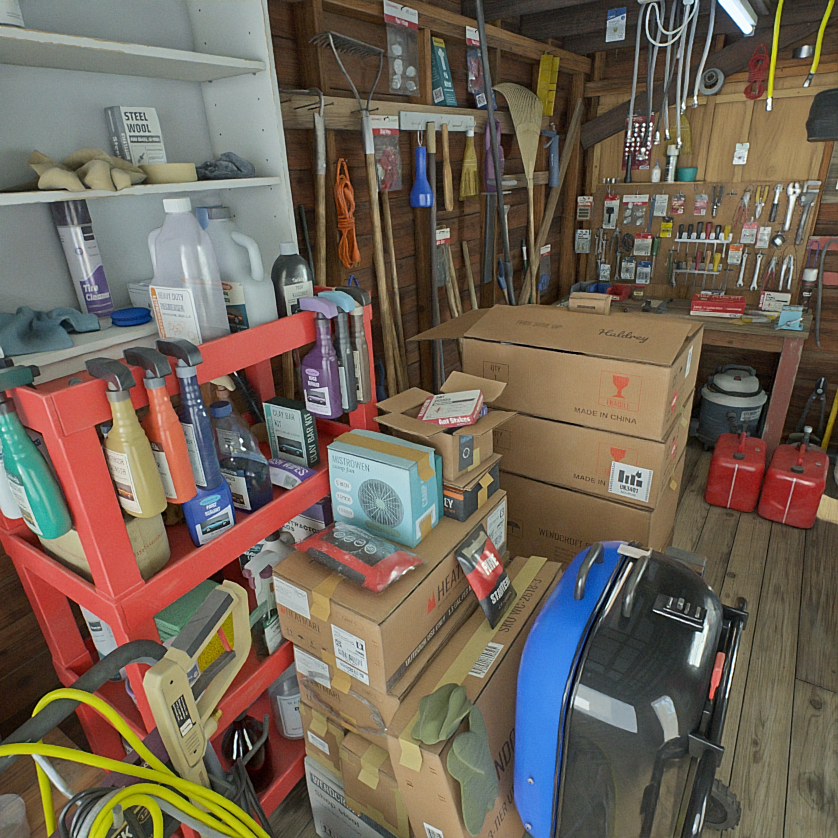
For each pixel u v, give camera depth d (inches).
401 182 92.19
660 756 36.02
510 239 129.76
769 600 93.31
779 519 111.44
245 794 42.54
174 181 45.72
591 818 40.42
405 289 99.01
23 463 34.18
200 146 55.83
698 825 33.14
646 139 107.06
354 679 48.62
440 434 52.85
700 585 44.09
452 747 40.89
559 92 136.33
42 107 44.17
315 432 57.84
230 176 50.21
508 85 105.59
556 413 70.64
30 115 43.62
